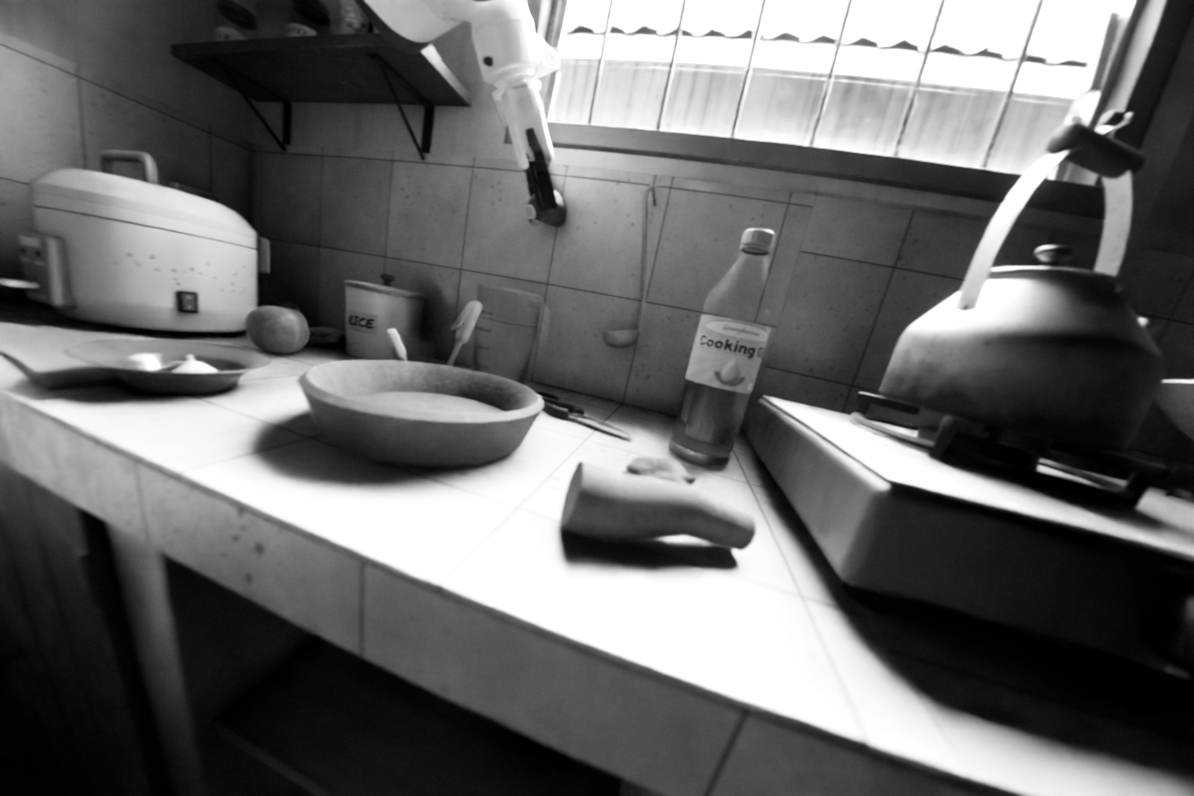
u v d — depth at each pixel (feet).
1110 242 0.939
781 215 1.937
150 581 1.064
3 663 1.325
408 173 2.437
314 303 2.865
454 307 2.550
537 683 0.572
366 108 2.437
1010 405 0.831
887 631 0.676
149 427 0.865
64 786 1.694
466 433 0.918
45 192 1.401
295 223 2.761
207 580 1.172
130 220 1.508
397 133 2.417
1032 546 0.577
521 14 1.502
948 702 0.534
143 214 1.527
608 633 0.557
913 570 0.634
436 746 1.371
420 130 2.372
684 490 0.796
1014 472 0.802
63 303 1.488
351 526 0.677
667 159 2.039
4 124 1.664
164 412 0.960
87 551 1.030
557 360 2.434
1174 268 1.544
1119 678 0.647
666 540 0.856
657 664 0.518
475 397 1.465
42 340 1.300
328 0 2.348
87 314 1.553
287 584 0.690
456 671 0.615
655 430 1.868
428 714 1.478
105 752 1.384
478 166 2.305
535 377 2.499
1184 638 0.501
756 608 0.677
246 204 2.803
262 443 0.912
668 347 2.234
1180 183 1.491
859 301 1.924
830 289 1.949
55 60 1.754
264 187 2.771
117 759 1.351
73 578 1.095
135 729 1.237
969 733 0.486
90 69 1.885
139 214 1.519
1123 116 1.459
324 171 2.602
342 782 1.200
